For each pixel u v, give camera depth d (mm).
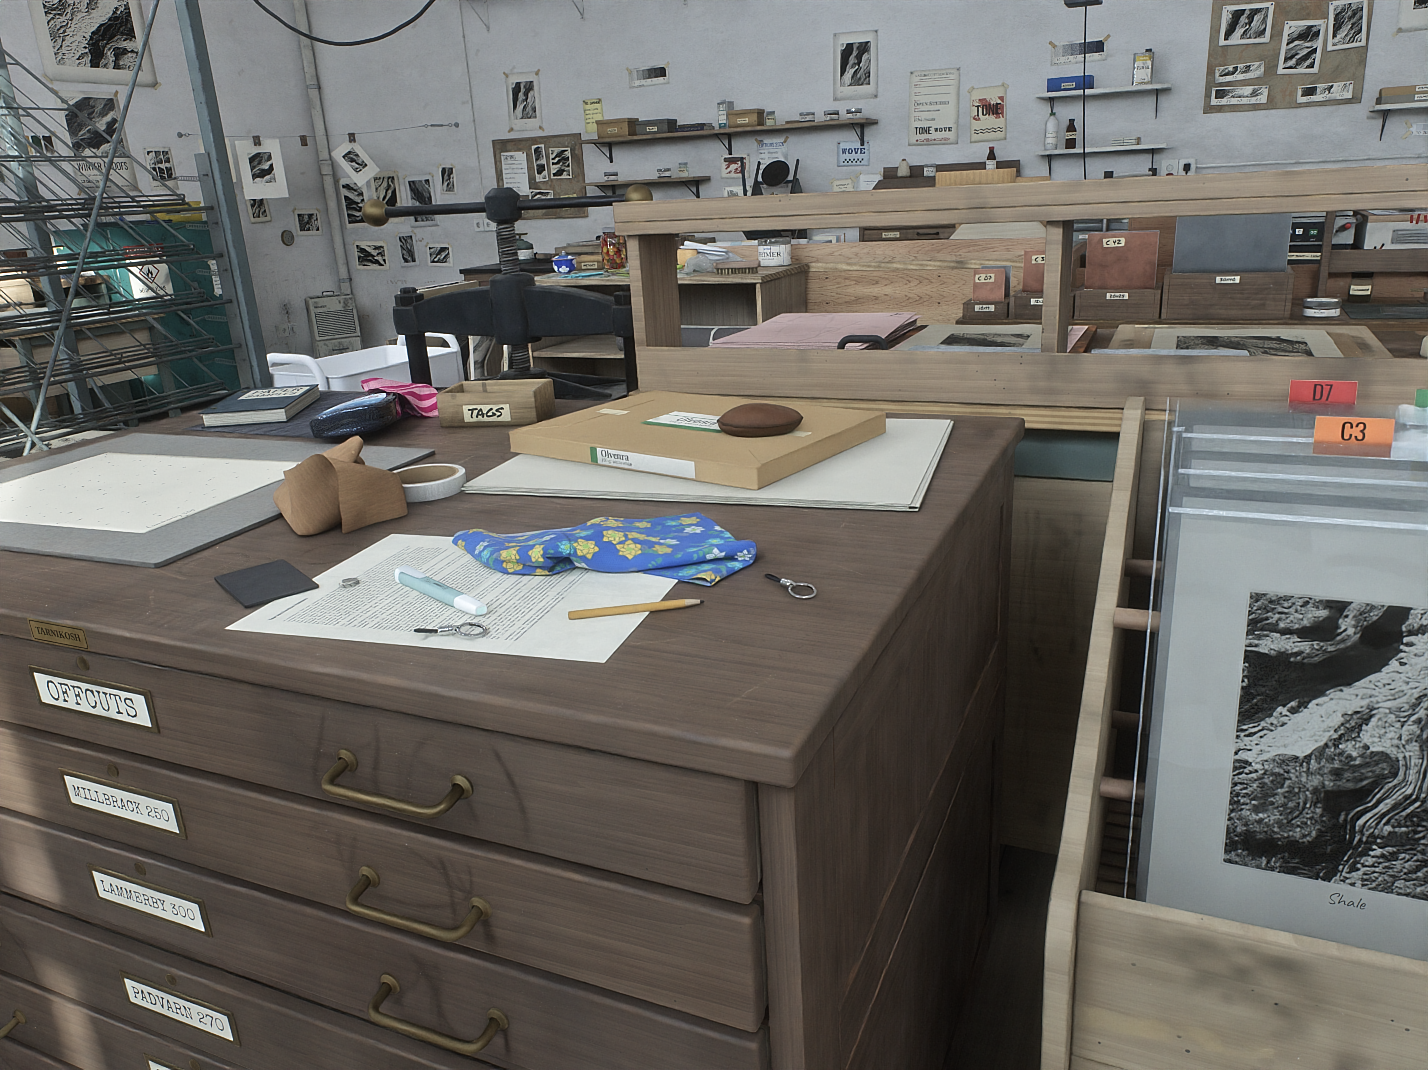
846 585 862
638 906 729
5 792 1040
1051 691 1602
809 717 657
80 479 1322
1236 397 1346
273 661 786
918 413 1451
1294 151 5500
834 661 730
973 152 6147
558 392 2072
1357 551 804
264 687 822
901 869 977
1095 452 1470
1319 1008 698
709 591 866
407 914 838
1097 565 1512
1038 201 1365
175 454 1432
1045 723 1623
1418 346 1723
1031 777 1662
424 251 7965
